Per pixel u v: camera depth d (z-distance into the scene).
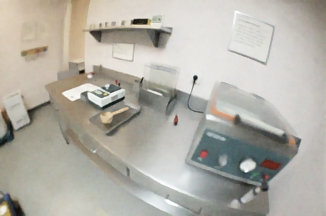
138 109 0.754
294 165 0.627
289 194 0.480
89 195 0.776
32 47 1.090
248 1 0.479
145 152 0.471
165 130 0.623
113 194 0.873
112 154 0.440
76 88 0.860
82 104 0.680
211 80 0.826
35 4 0.707
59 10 1.227
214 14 0.632
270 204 0.642
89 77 1.090
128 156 0.435
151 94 0.750
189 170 0.421
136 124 0.624
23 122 1.036
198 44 0.770
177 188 0.345
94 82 1.039
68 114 0.565
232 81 0.757
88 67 1.423
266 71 0.612
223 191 0.335
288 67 0.511
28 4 0.578
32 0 0.601
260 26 0.515
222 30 0.657
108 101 0.685
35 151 0.876
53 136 1.217
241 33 0.601
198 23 0.708
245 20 0.550
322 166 0.256
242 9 0.528
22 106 0.994
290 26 0.390
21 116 0.991
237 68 0.709
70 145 1.215
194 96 0.909
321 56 0.297
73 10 1.497
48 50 1.439
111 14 0.967
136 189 0.810
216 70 0.783
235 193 0.322
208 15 0.653
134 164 0.408
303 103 0.504
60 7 1.207
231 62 0.714
